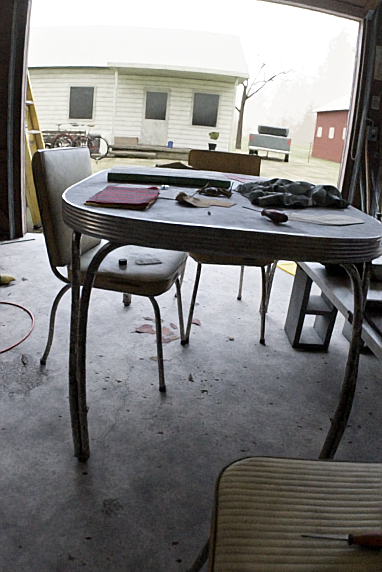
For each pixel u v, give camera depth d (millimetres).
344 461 632
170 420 1351
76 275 1027
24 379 1468
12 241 3093
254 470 598
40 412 1307
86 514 951
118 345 1782
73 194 1045
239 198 1199
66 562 805
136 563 832
